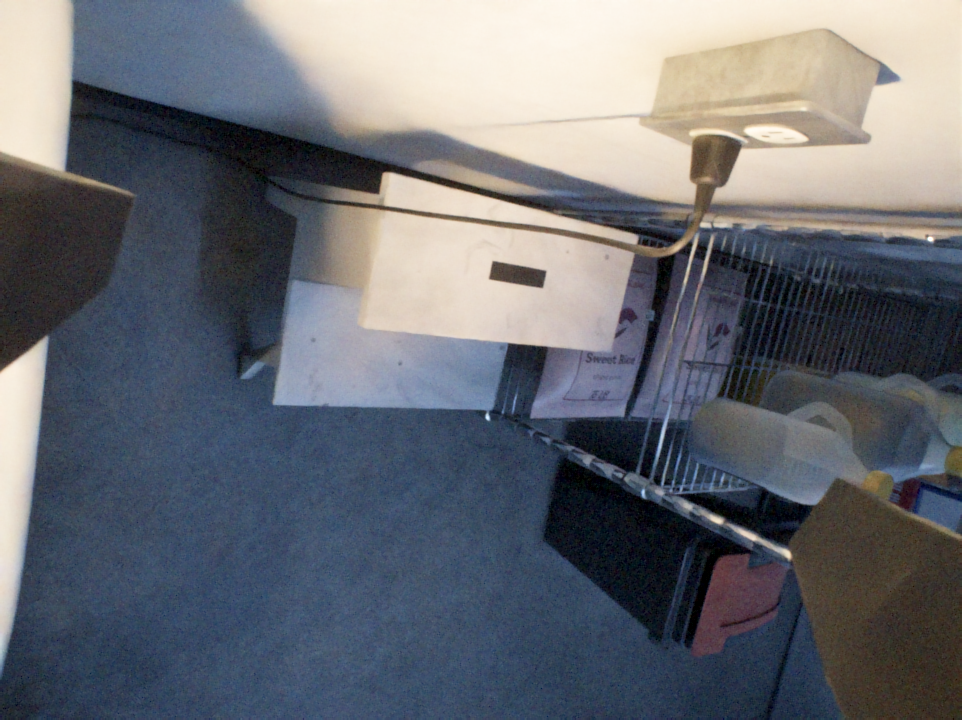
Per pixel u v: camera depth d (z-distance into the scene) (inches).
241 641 51.72
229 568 49.71
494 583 65.64
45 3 9.90
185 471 46.17
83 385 41.34
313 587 54.19
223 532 48.78
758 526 57.10
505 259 32.83
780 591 59.27
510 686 70.70
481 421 59.79
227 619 50.61
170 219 41.85
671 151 26.18
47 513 41.93
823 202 31.07
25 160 2.01
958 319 65.37
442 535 60.46
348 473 53.42
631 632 80.66
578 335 36.85
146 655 47.74
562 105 22.22
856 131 14.05
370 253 29.37
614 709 82.72
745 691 101.39
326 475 52.36
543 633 71.59
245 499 49.11
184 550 47.46
